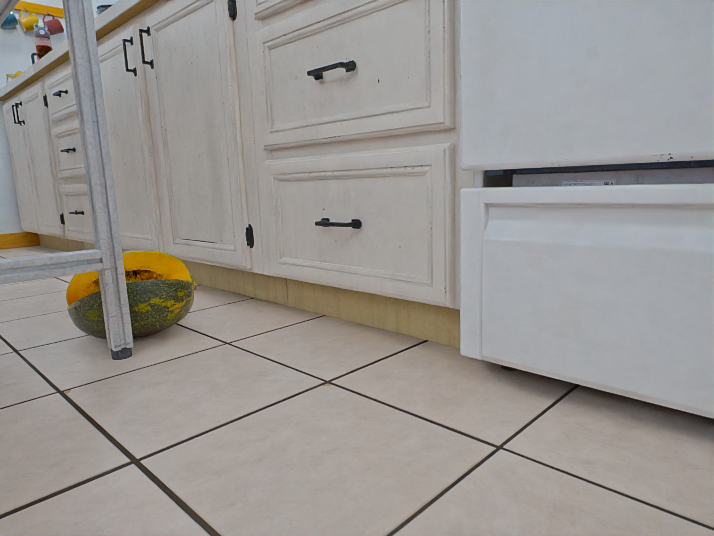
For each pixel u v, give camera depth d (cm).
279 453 61.6
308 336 108.0
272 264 121.6
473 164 74.1
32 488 56.2
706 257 55.5
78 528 49.3
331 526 48.2
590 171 67.7
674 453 58.4
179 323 122.3
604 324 64.5
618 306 62.9
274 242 119.6
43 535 48.5
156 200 165.3
